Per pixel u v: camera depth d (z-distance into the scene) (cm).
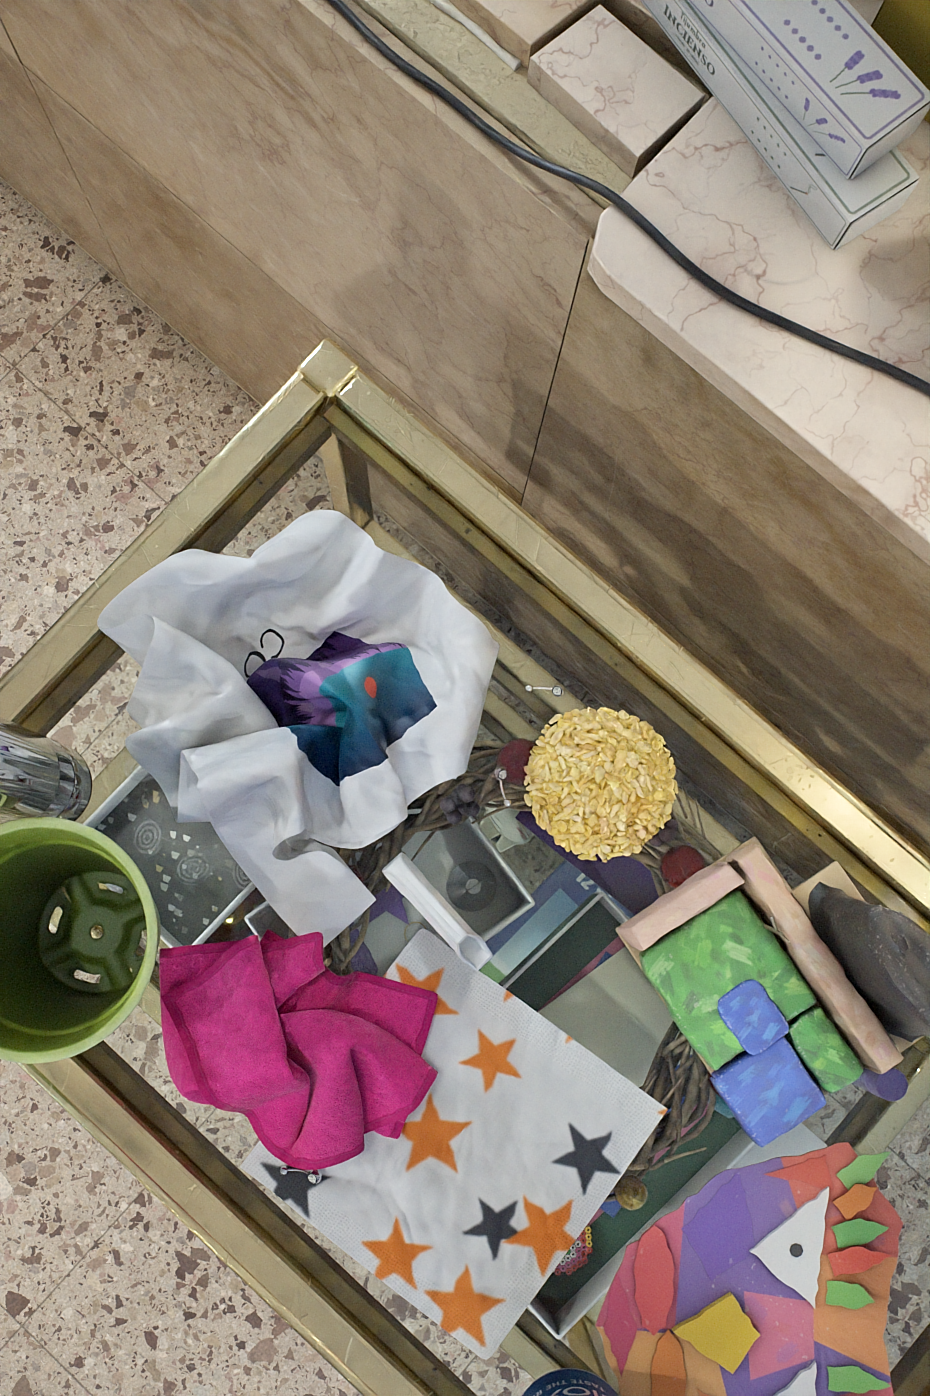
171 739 65.6
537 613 127.2
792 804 69.8
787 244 58.4
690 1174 93.7
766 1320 65.1
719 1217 65.8
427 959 67.7
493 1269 65.6
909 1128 134.3
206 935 94.0
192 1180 65.8
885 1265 65.5
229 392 145.3
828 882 68.2
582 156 61.1
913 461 56.9
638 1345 64.9
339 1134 64.1
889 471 56.9
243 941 66.0
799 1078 65.5
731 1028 65.6
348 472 86.4
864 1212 65.9
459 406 94.2
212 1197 65.7
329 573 69.4
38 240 147.7
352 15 62.2
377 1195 66.0
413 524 135.6
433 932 96.1
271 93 74.0
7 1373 130.4
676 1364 64.6
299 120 74.1
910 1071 95.7
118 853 57.4
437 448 71.5
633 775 67.1
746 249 58.3
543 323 72.1
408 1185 66.1
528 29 59.9
